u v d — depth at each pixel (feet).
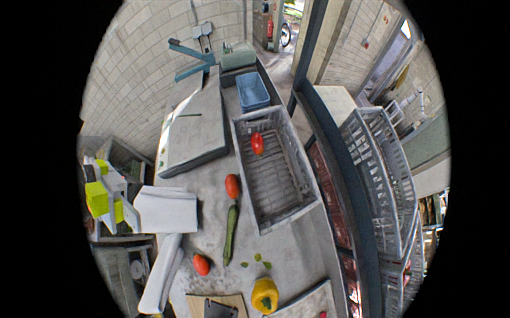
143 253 2.042
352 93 5.630
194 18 1.246
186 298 0.637
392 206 0.439
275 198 1.194
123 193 0.205
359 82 4.756
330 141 0.997
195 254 0.896
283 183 1.212
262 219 1.068
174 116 1.187
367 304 0.392
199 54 1.578
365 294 0.453
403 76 3.572
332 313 0.630
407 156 3.177
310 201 0.930
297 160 1.085
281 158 1.364
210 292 0.754
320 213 0.925
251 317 0.683
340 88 1.431
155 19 0.771
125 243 1.791
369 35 2.090
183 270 0.795
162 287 0.350
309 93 1.126
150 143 3.158
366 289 0.475
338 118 1.156
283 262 0.953
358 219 0.726
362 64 3.518
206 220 1.051
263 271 0.910
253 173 1.231
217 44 2.014
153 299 0.245
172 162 0.966
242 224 1.076
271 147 1.356
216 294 0.757
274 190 1.225
